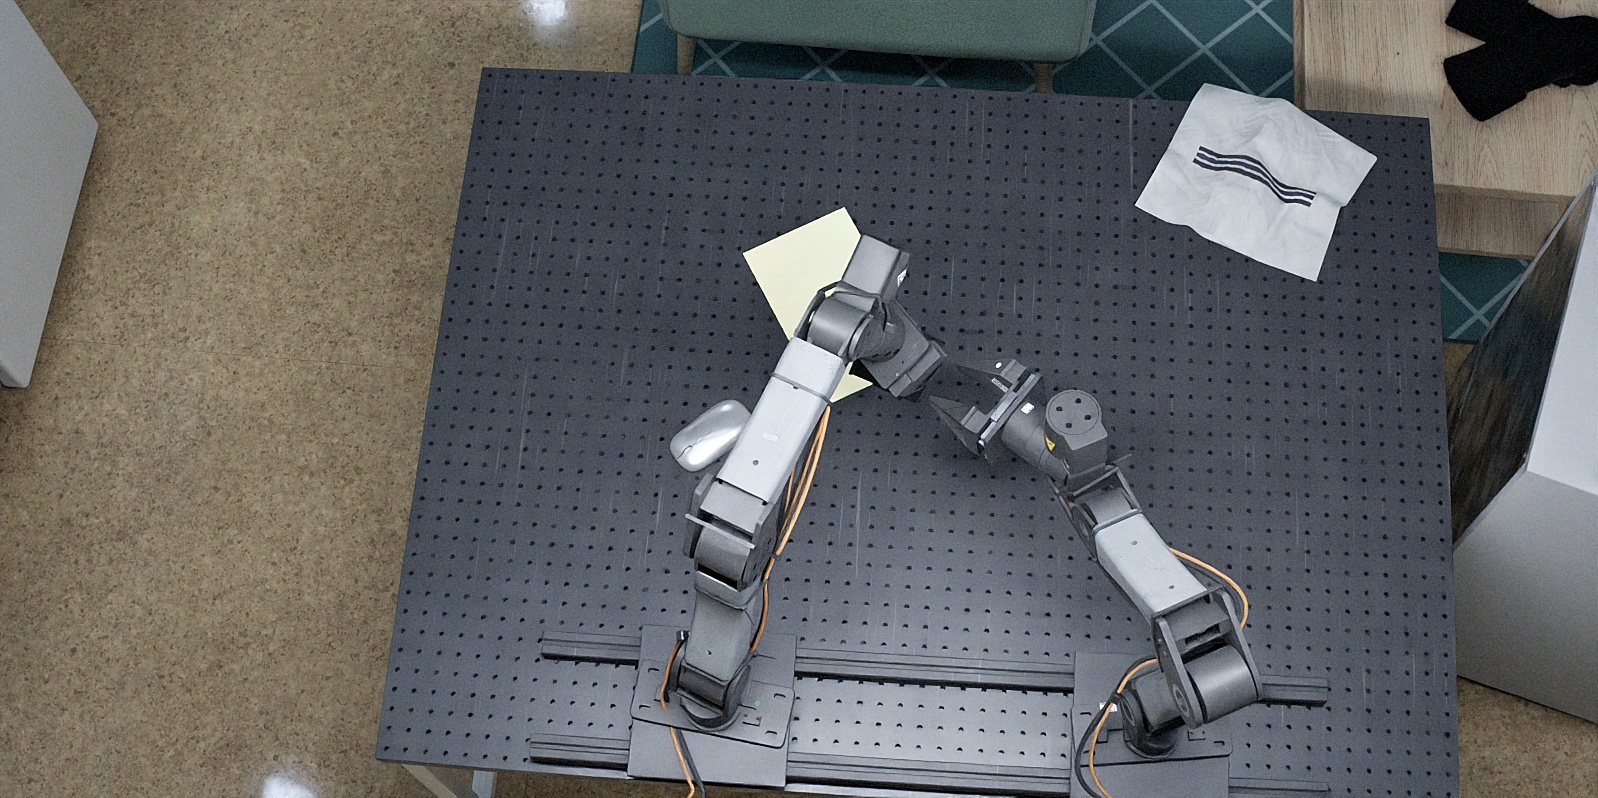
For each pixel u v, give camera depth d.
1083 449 2.109
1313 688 2.372
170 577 3.290
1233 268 2.616
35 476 3.369
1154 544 2.079
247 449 3.375
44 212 3.387
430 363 3.424
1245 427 2.531
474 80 3.638
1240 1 3.643
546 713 2.420
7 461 3.381
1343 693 2.393
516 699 2.428
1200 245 2.631
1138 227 2.644
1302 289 2.602
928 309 2.609
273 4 3.722
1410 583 2.443
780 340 2.599
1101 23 3.633
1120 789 2.324
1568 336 2.447
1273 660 2.413
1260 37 3.612
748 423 2.031
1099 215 2.653
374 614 3.255
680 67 3.587
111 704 3.208
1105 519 2.138
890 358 2.212
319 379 3.420
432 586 2.487
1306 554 2.463
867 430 2.547
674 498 2.521
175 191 3.574
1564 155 3.018
